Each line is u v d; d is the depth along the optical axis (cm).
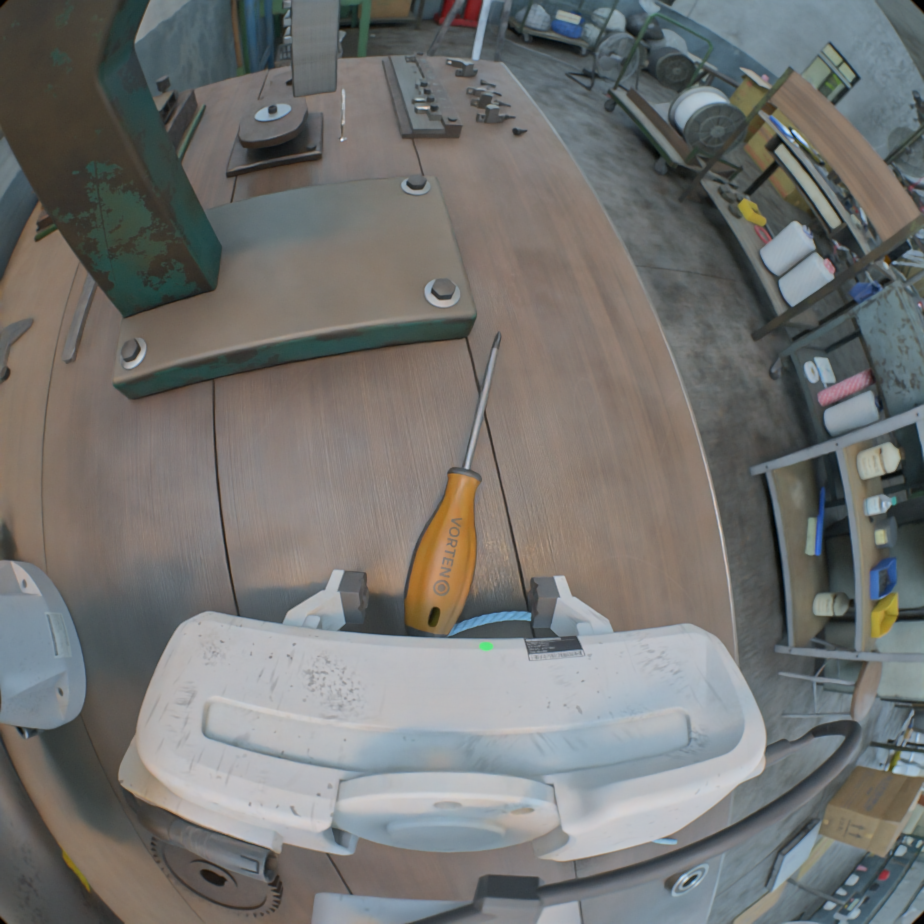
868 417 102.5
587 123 173.2
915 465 76.9
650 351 29.5
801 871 91.6
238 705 9.4
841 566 115.3
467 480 22.0
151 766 6.4
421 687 10.9
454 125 30.1
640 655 11.9
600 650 12.2
